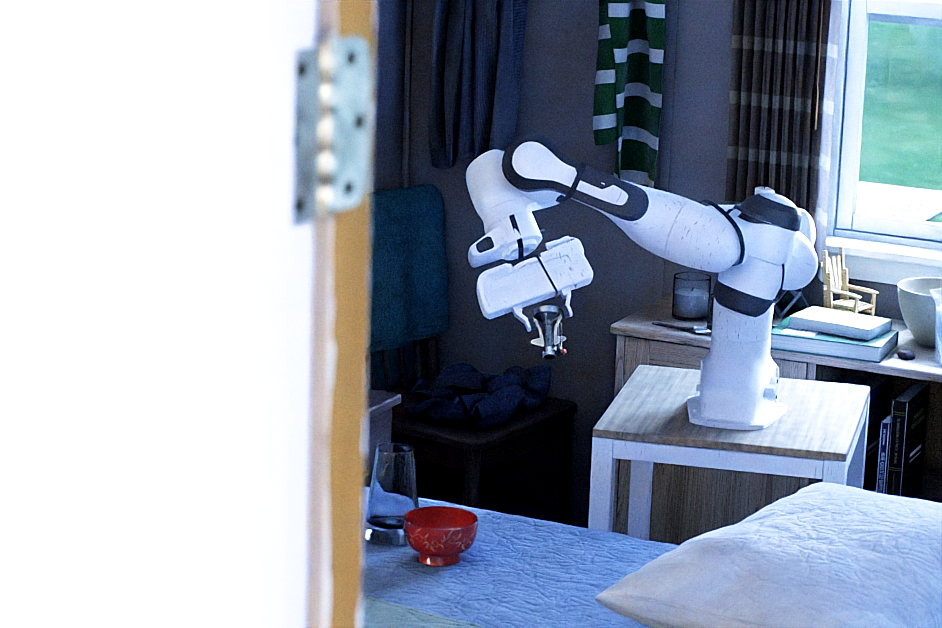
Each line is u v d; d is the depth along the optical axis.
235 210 1.212
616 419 4.687
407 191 5.789
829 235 5.586
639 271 5.745
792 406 4.812
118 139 1.194
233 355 1.229
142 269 1.204
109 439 1.231
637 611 3.663
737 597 3.606
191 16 1.166
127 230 1.202
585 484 5.916
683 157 5.641
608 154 5.719
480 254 4.379
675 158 5.650
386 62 5.804
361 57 1.303
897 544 3.720
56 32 1.215
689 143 5.628
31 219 1.244
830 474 4.538
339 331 1.327
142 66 1.181
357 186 1.318
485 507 6.046
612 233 5.755
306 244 1.279
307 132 1.263
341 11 1.284
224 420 1.230
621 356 5.370
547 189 4.320
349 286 1.328
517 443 5.569
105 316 1.217
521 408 5.643
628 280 5.761
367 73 1.309
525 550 4.268
